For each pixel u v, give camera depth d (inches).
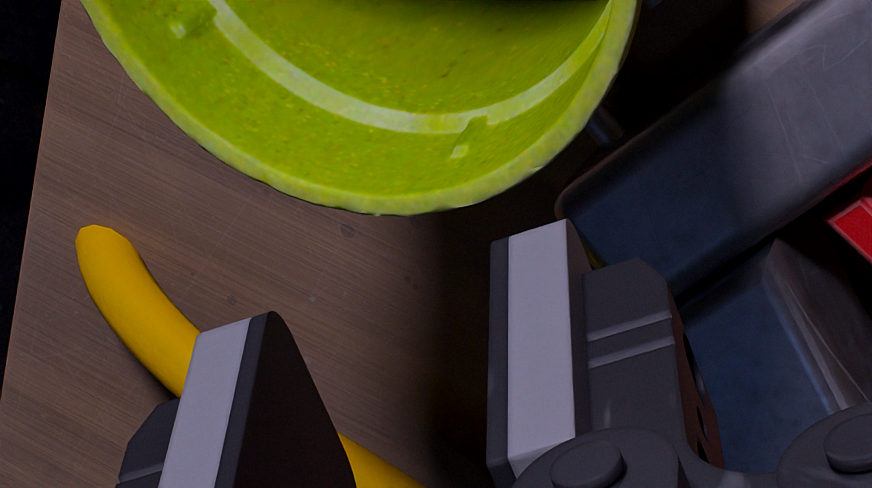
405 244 17.01
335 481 7.68
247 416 6.93
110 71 17.60
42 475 19.95
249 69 13.45
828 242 15.11
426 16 14.13
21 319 19.23
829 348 14.72
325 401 18.06
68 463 19.73
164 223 18.02
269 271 17.74
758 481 5.92
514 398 6.43
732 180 14.38
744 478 5.95
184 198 17.81
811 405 14.81
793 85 13.89
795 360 14.72
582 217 15.02
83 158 18.12
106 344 18.90
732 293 14.75
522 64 13.33
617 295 7.07
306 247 17.46
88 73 17.71
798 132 14.02
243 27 13.52
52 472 19.87
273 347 7.44
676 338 6.80
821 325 14.71
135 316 17.59
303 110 13.36
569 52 12.75
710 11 15.02
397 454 17.95
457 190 12.43
